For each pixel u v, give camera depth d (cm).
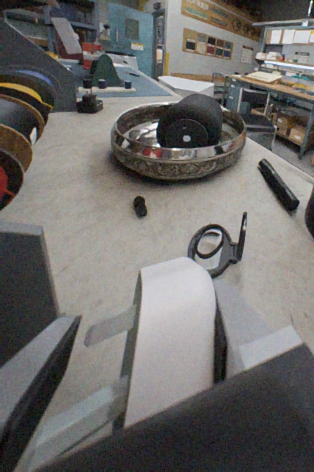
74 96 49.3
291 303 16.4
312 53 486.1
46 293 10.2
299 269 19.4
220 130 34.3
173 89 173.1
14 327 9.5
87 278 15.6
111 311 14.0
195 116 31.0
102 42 494.8
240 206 26.5
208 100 39.3
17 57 40.0
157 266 9.1
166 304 6.4
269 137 262.5
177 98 82.7
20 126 20.4
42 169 26.9
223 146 30.5
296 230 24.1
